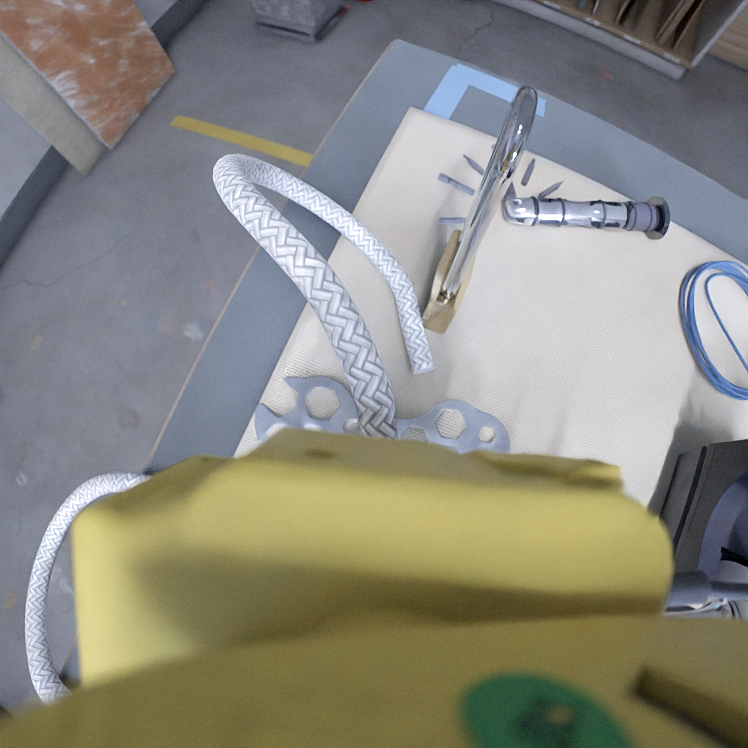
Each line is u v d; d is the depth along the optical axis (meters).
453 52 1.403
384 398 0.123
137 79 1.240
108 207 1.242
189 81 1.356
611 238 0.250
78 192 1.255
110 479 0.210
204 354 0.231
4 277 1.189
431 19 1.444
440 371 0.230
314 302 0.123
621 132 0.272
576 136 0.268
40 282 1.187
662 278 0.245
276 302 0.238
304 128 1.309
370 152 0.260
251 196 0.130
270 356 0.232
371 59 1.384
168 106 1.330
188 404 0.225
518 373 0.231
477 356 0.232
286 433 0.057
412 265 0.242
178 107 1.329
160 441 0.221
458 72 0.277
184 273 1.197
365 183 0.255
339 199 0.252
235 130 1.306
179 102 1.334
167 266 1.201
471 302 0.239
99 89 1.135
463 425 0.225
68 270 1.196
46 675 0.185
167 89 1.348
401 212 0.249
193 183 1.261
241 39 1.405
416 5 1.463
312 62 1.377
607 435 0.224
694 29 1.376
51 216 1.236
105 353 1.144
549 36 1.449
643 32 1.357
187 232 1.225
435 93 0.271
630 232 0.252
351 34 1.414
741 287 0.247
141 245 1.214
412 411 0.226
